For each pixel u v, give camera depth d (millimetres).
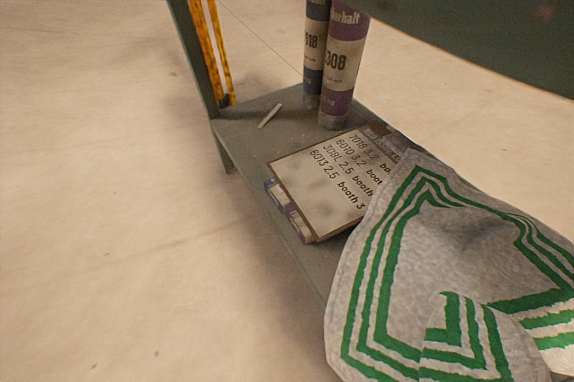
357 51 531
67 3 1822
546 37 72
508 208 531
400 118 1094
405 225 508
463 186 559
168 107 1169
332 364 420
